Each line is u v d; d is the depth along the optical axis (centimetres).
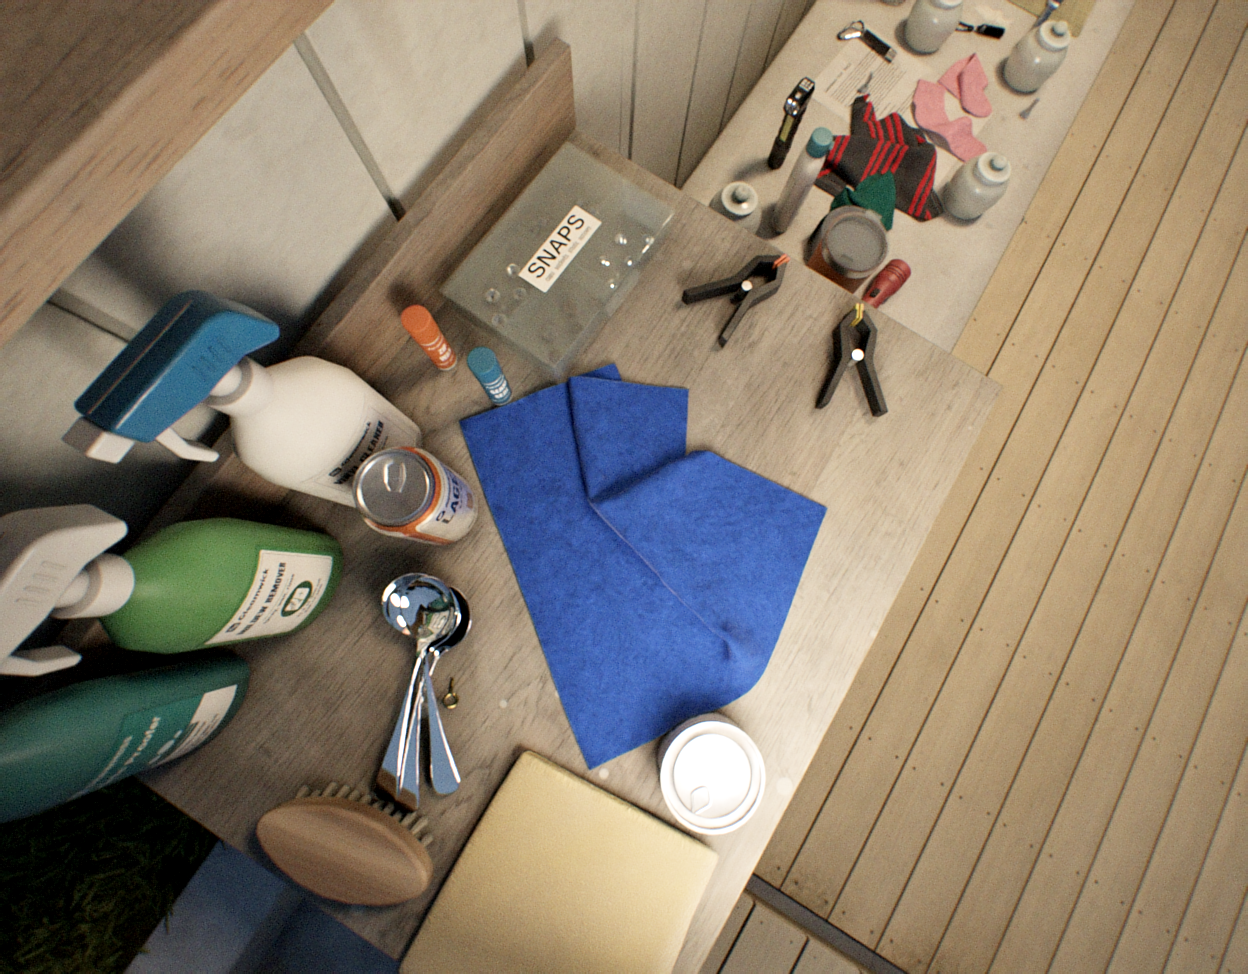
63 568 23.8
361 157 40.5
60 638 36.6
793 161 92.1
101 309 29.8
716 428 51.3
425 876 39.3
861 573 49.6
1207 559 144.6
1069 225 161.3
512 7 44.0
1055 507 144.8
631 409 50.5
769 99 94.2
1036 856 129.2
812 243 88.7
